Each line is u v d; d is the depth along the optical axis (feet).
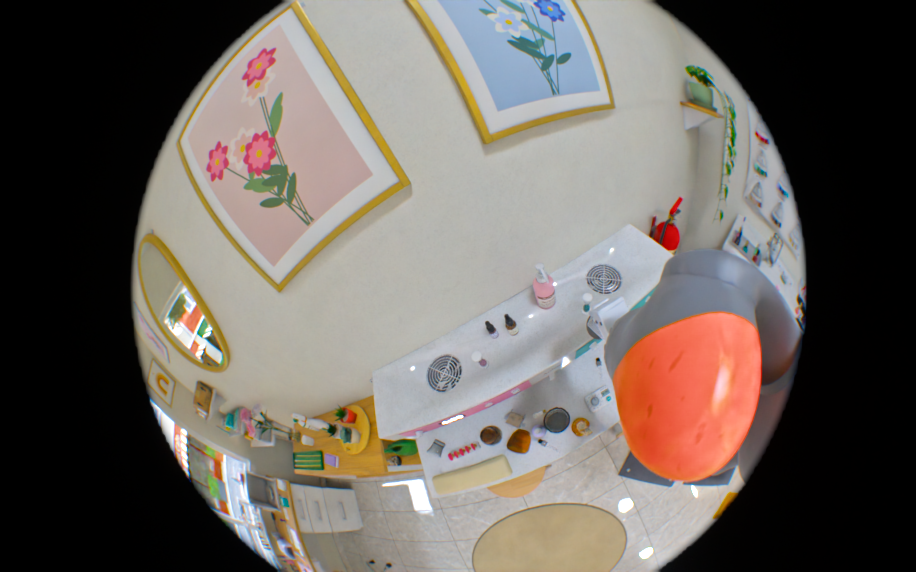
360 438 2.189
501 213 1.580
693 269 0.262
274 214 0.924
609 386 1.798
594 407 1.692
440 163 1.199
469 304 2.124
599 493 2.119
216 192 0.550
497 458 1.730
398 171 1.098
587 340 1.609
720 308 0.174
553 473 2.865
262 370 1.723
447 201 1.388
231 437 1.820
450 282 1.863
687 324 0.227
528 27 0.570
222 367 1.308
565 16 0.443
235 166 0.562
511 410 2.118
